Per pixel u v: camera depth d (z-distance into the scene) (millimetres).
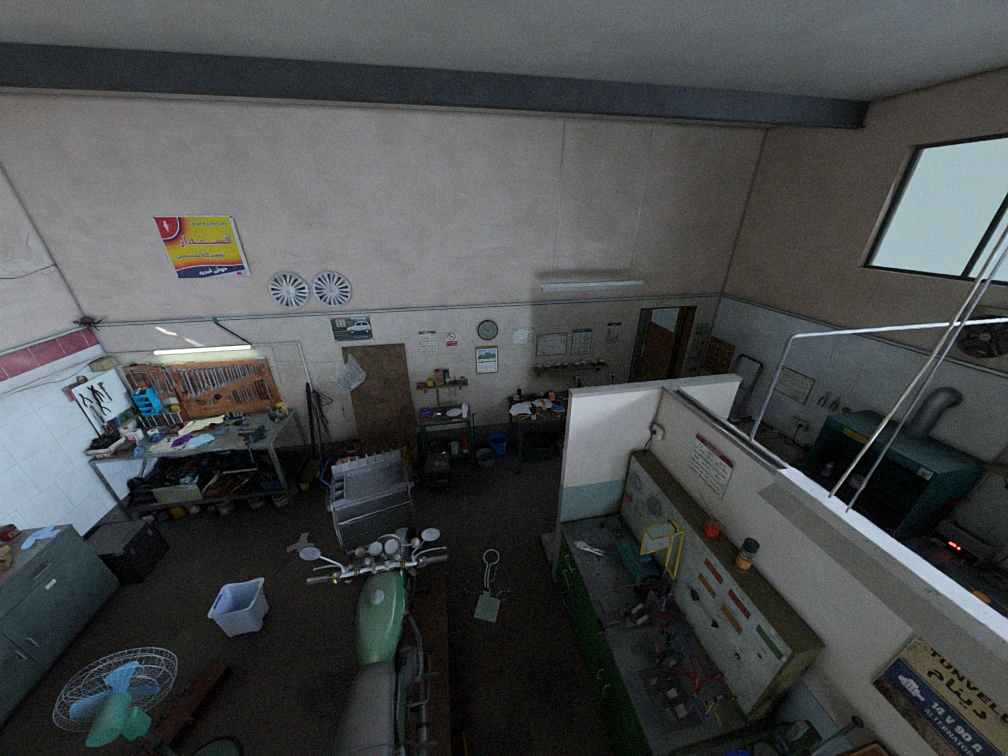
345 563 3430
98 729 1503
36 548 2586
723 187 4136
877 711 1282
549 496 4247
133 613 2989
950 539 2556
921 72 2362
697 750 1740
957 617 653
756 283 4241
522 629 2881
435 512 4021
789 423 3958
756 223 4172
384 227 3633
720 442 1949
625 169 3836
